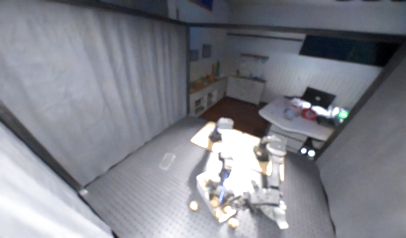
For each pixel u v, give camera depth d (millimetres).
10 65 390
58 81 507
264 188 827
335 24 2704
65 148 599
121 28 650
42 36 433
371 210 512
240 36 3768
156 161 946
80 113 617
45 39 441
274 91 4036
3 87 396
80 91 588
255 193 580
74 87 564
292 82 3668
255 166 959
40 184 286
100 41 586
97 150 748
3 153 229
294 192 814
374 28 2453
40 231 118
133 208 667
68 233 179
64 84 529
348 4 2416
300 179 902
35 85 453
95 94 643
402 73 577
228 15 3648
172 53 1037
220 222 625
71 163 646
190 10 2307
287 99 2786
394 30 2337
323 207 741
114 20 607
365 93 724
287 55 3424
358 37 625
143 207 677
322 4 2605
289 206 737
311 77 3383
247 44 3781
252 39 3654
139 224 610
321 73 3234
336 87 3209
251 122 3267
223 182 608
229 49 4105
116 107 771
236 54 4074
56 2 432
